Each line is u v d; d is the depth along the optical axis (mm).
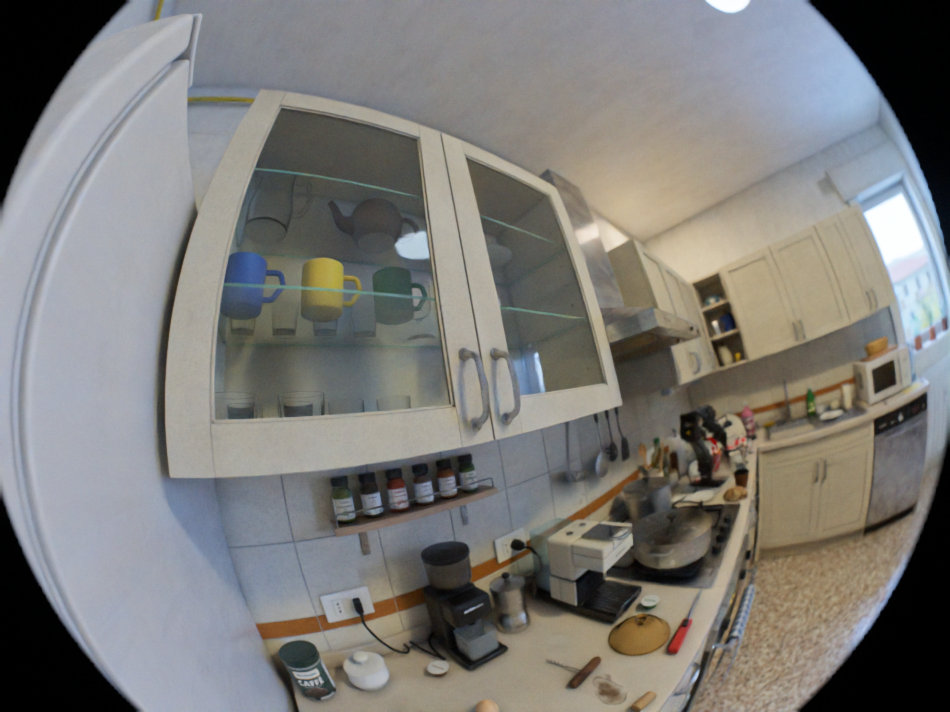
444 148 599
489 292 534
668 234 2224
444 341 454
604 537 568
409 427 379
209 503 359
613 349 863
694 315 1705
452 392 436
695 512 664
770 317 1330
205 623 157
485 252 561
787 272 1184
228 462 241
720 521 705
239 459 250
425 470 659
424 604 583
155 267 207
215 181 290
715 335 1749
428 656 458
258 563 419
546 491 914
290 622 397
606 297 1019
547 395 546
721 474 1115
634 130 1186
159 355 237
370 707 265
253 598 377
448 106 1042
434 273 480
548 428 998
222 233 290
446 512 705
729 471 1100
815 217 1022
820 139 656
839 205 776
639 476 1185
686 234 2077
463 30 672
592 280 990
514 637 507
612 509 1100
